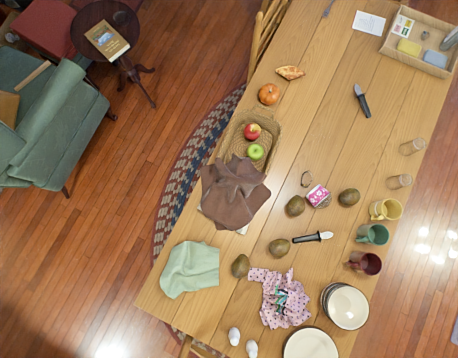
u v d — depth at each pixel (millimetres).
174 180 1855
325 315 1011
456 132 1924
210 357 991
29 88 1494
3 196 1841
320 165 1115
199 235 1064
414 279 1743
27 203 1833
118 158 1889
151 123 1936
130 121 1939
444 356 1662
